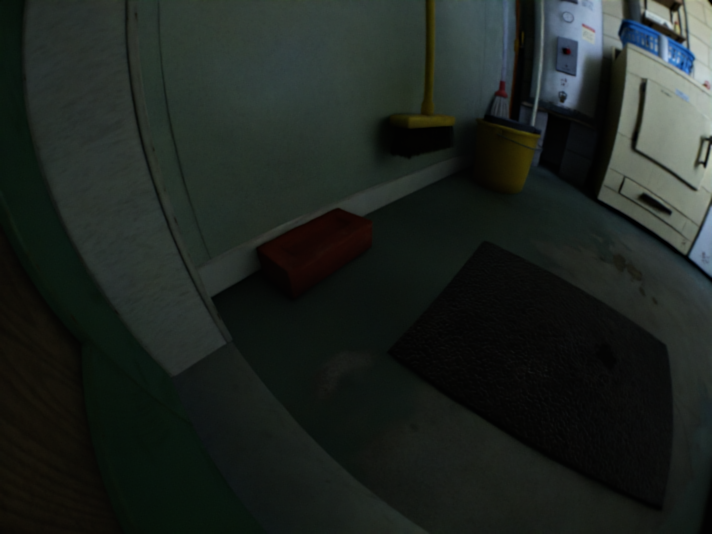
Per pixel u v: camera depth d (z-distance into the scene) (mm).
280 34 289
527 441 216
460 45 618
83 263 161
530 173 1123
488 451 221
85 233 152
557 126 1301
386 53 451
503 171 771
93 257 166
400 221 638
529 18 928
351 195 598
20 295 58
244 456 223
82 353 108
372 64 445
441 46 559
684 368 182
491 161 777
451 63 633
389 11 383
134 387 154
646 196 604
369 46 412
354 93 457
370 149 575
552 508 137
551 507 139
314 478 210
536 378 281
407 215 664
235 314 401
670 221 531
